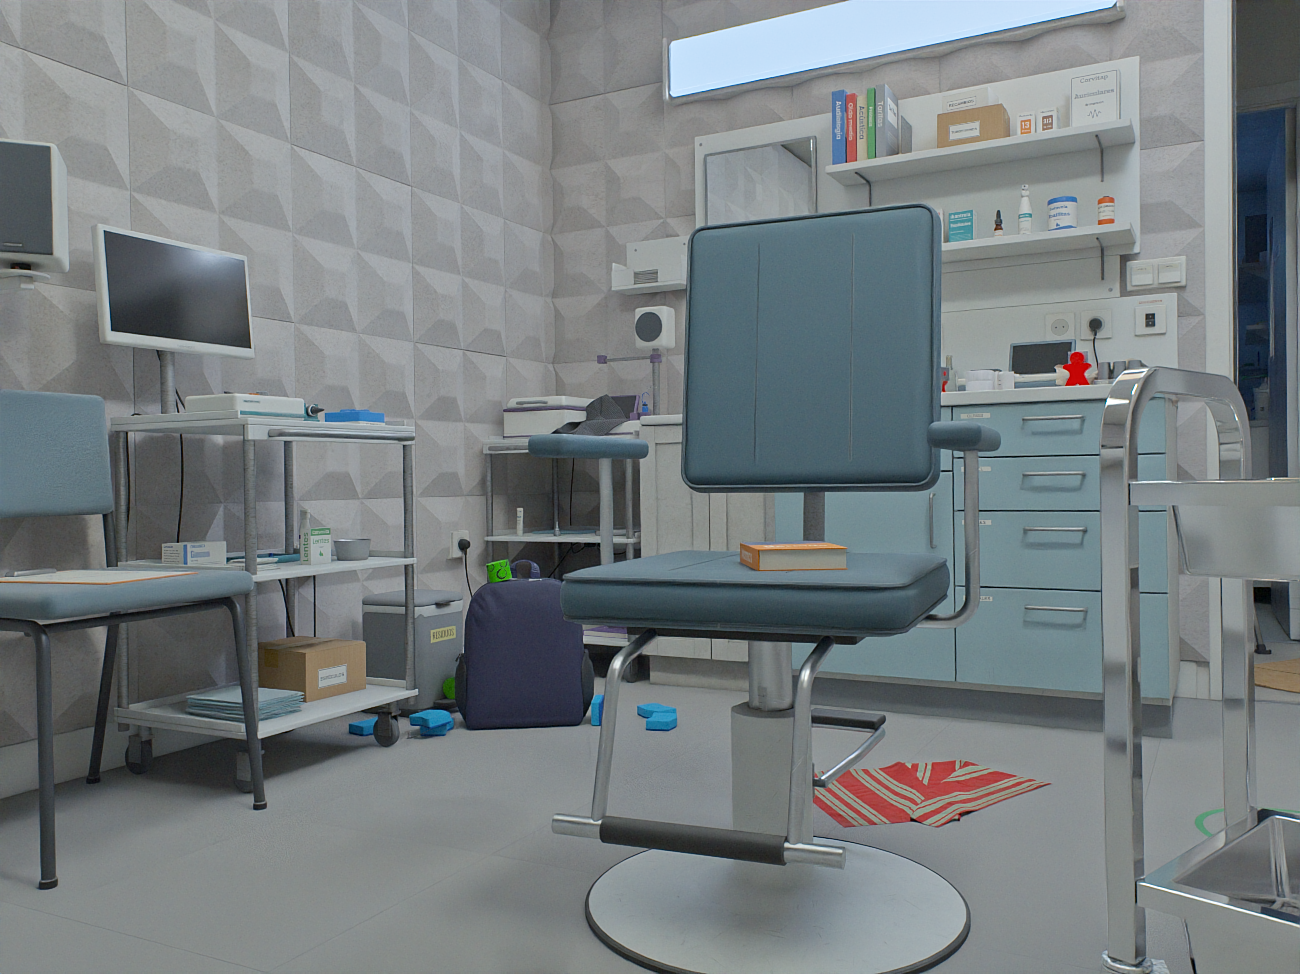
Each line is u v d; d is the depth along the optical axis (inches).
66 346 94.85
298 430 90.67
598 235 159.88
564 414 143.88
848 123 133.62
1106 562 47.50
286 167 117.92
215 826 82.50
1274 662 144.70
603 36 159.65
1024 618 109.43
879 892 64.89
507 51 154.53
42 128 93.93
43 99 94.01
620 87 158.27
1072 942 60.18
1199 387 52.38
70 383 95.76
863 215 74.17
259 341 113.39
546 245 163.02
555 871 71.78
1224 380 54.59
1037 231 129.29
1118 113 121.38
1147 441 104.01
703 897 63.99
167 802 88.97
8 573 82.26
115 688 98.32
